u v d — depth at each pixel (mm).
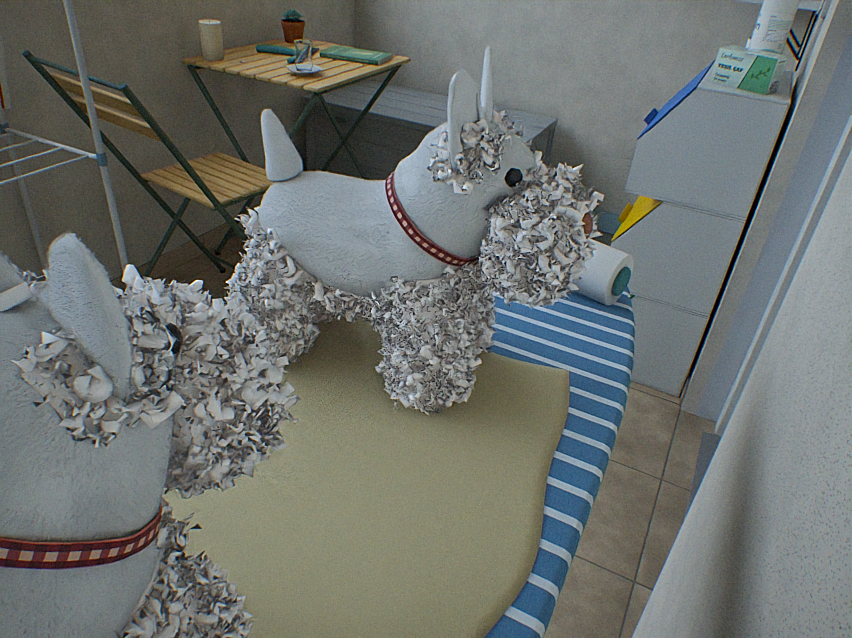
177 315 235
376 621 316
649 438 1728
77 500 183
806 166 1405
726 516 568
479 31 2600
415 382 419
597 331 548
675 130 1543
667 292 1746
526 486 395
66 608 188
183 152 2169
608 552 1412
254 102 2405
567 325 552
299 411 438
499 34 2569
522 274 385
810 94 1340
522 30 2521
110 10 1774
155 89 1989
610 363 510
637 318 1823
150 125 1430
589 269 566
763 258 1537
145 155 2032
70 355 182
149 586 221
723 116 1482
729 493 593
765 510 435
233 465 250
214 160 1974
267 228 433
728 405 1695
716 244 1626
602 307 581
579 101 2549
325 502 375
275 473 390
